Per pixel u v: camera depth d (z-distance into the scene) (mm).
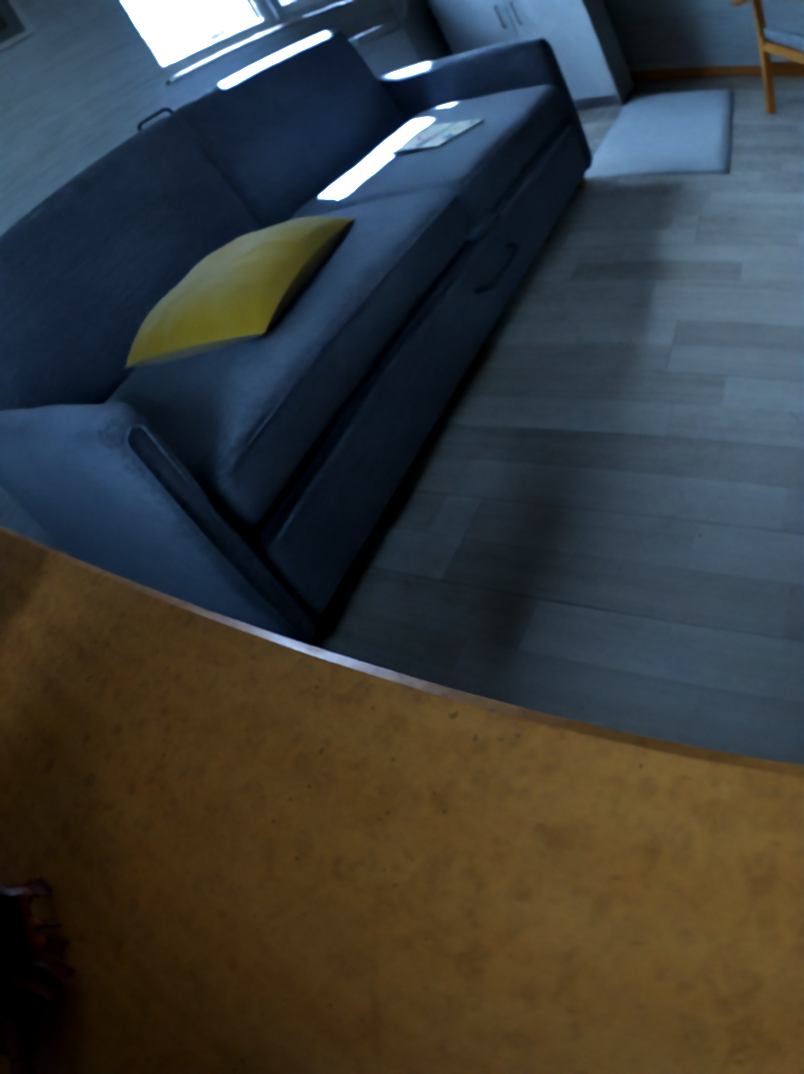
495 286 1402
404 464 1254
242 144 1589
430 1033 93
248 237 1228
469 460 1337
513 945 102
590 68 2512
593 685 901
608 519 1090
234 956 119
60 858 156
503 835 119
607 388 1309
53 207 1211
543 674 950
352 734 151
